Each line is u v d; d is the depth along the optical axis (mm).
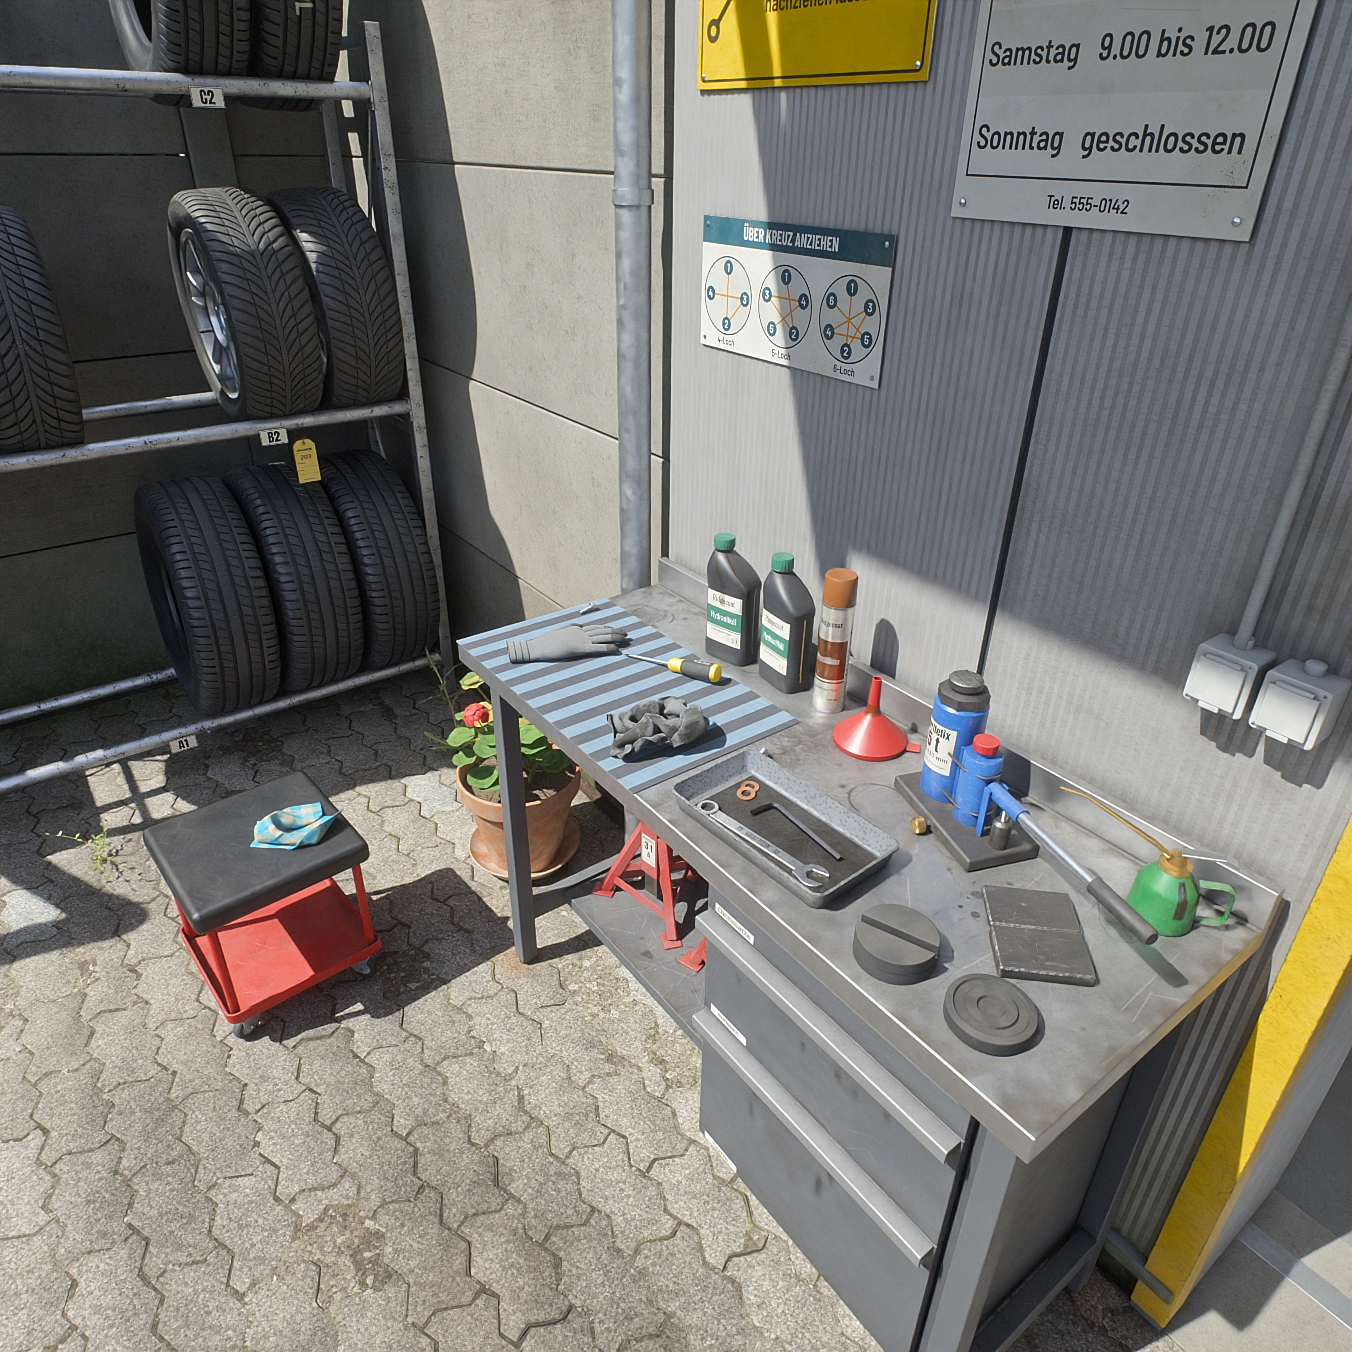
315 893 2303
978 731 1312
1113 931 1180
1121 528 1226
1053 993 1092
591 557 2430
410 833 2641
